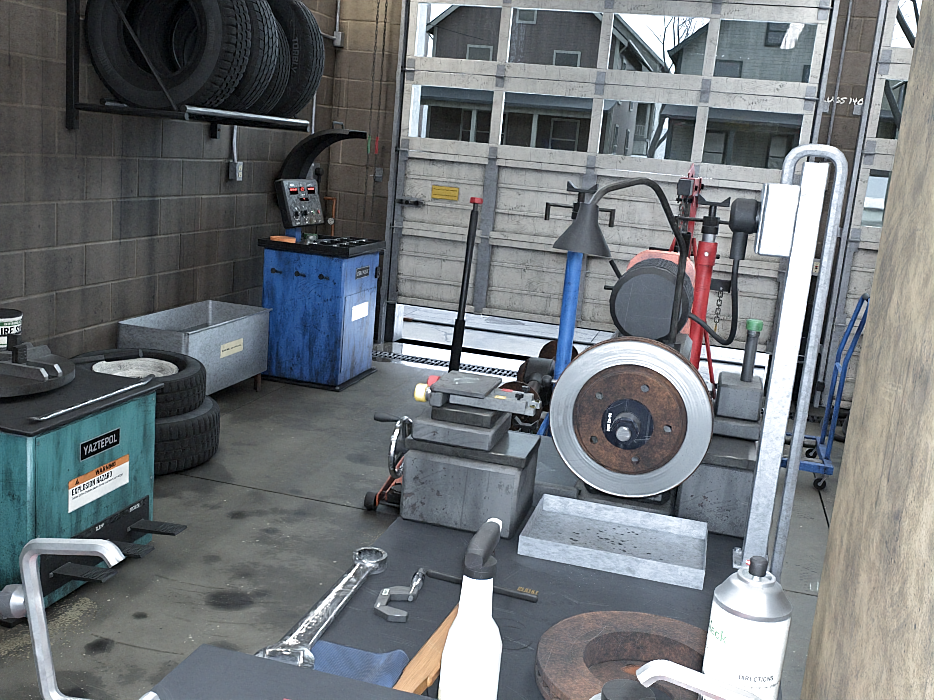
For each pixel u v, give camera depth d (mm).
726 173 6269
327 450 4553
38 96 4041
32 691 2456
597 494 1925
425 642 1349
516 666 1308
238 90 4377
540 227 6684
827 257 1601
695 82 6224
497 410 1751
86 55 4300
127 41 4415
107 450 3001
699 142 6280
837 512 835
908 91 779
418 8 6626
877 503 669
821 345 6348
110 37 4210
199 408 4233
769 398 1655
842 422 6014
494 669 1070
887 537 621
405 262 6988
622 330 1898
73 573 2807
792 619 3248
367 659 1281
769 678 819
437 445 1752
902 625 549
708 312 6482
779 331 1632
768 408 1659
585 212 1637
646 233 6501
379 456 4535
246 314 5466
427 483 1748
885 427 678
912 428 594
